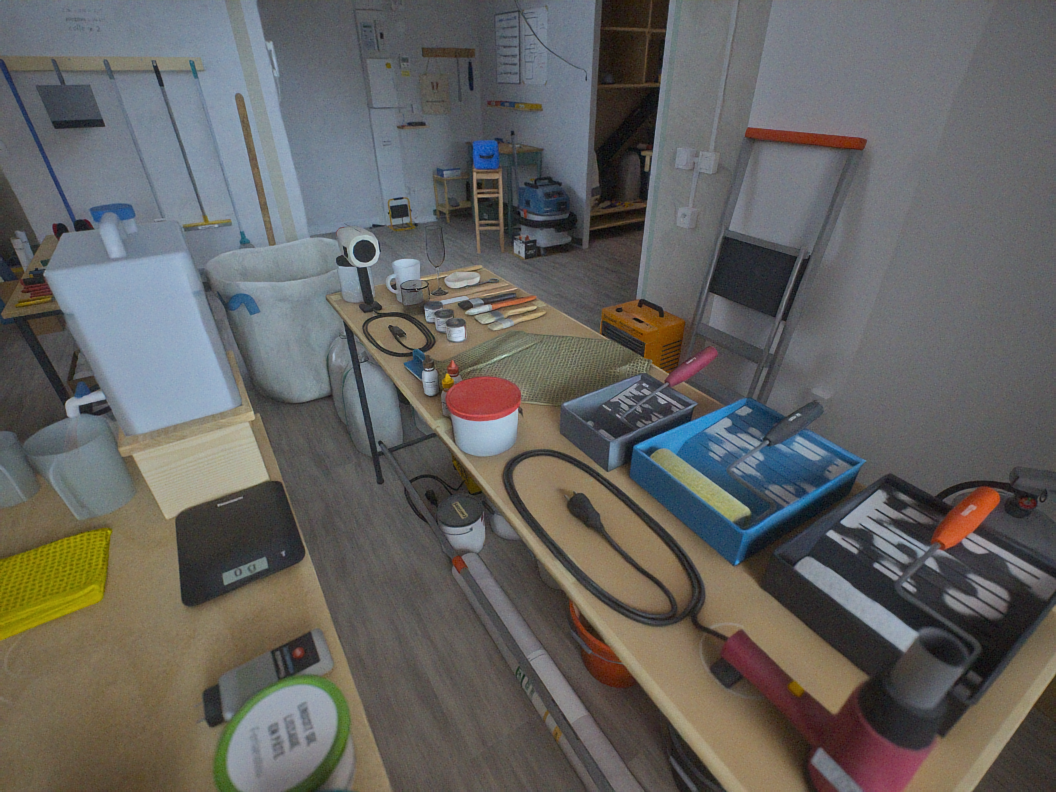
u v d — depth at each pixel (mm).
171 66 3217
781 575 707
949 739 577
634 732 1322
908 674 425
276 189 3836
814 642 675
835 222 1799
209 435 864
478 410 954
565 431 1044
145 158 3361
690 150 2232
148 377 786
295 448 2317
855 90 1675
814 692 621
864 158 1710
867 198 1737
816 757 511
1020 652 663
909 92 1558
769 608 718
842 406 2023
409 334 1464
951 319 1636
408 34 4982
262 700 542
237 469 917
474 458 997
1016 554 723
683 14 2109
